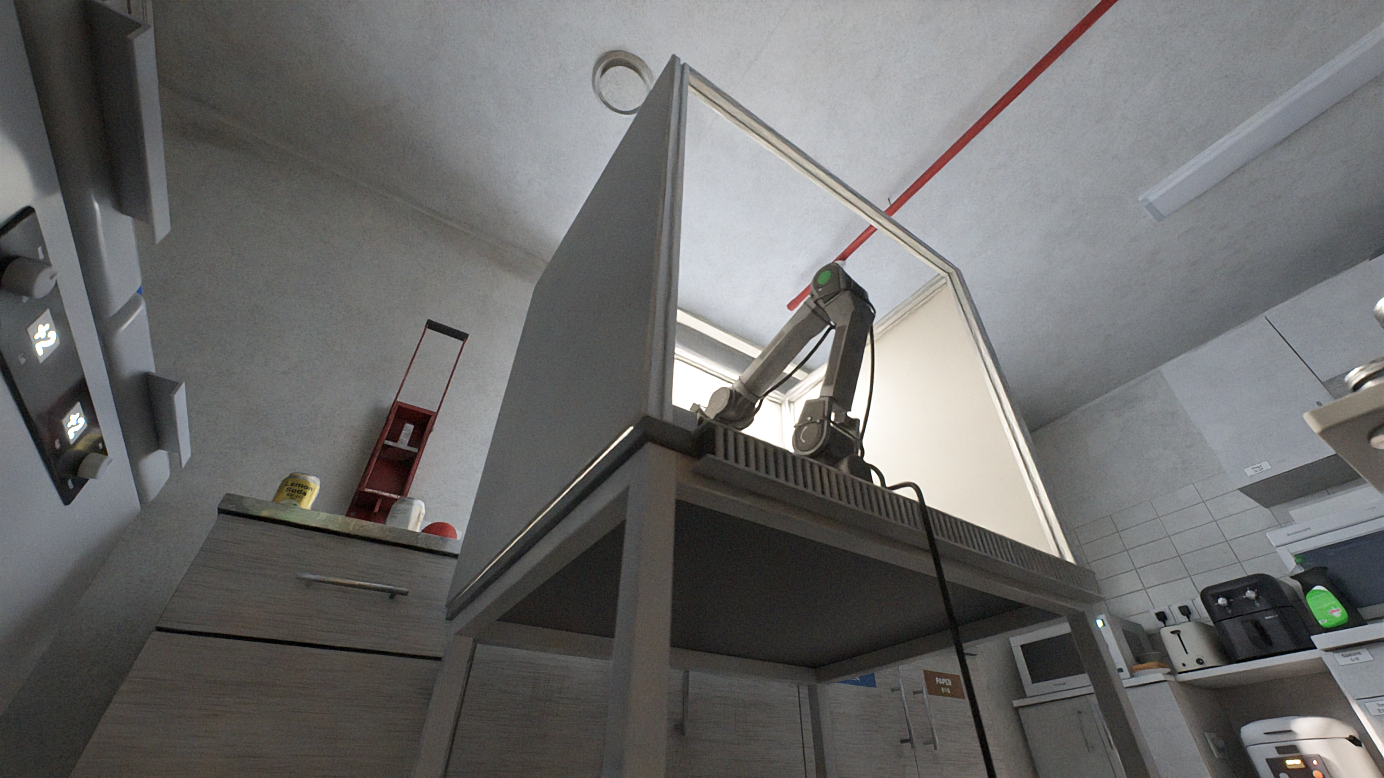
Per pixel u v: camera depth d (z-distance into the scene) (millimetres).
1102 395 3221
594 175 2055
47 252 437
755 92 1840
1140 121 1955
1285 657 2006
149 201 471
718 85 1820
